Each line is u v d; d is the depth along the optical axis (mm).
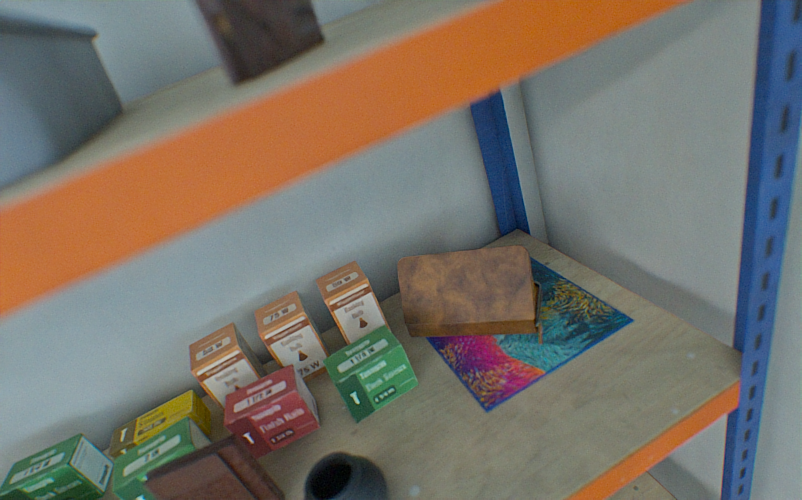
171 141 193
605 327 590
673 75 504
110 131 282
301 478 552
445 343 660
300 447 591
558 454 475
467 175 796
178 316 699
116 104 384
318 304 784
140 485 541
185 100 293
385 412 594
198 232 662
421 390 605
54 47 278
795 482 627
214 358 616
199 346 652
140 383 718
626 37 535
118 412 722
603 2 245
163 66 568
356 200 736
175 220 206
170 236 208
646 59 525
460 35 223
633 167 622
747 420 517
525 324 613
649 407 485
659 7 260
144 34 548
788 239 474
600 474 448
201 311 710
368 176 727
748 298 419
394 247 797
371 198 744
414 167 752
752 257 395
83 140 268
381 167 730
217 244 679
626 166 633
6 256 187
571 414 507
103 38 535
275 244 713
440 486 487
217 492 485
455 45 224
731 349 510
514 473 473
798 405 562
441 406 573
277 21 267
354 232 756
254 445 586
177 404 660
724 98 465
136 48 551
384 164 730
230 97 223
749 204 414
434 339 674
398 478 511
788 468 627
